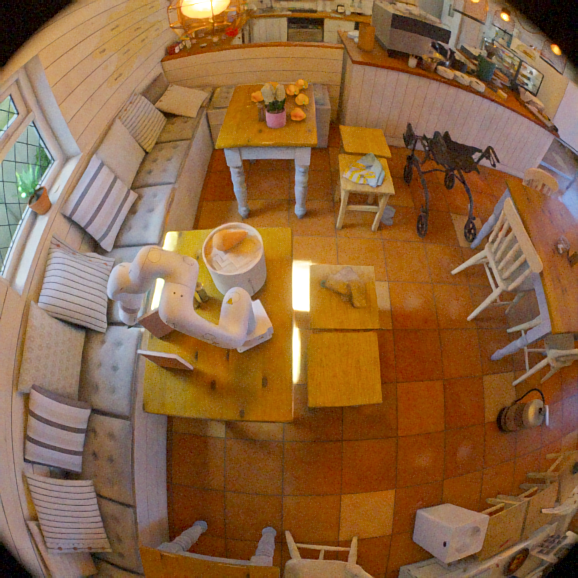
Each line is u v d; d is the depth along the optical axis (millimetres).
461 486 1508
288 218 2233
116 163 1513
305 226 2204
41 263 1108
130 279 739
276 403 1029
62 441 992
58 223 1213
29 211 1065
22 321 972
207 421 1711
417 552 1340
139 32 1324
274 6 2717
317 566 1017
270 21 2652
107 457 1136
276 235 1273
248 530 1455
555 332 1107
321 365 1388
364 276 1551
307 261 2097
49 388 1023
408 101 2074
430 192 2365
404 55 1733
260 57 1998
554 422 1592
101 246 1580
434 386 1776
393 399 1755
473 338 1887
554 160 2907
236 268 1023
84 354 1318
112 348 1334
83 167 1340
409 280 2047
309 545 1280
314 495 1548
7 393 806
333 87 2306
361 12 2641
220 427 1700
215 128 2316
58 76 779
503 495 1376
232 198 2310
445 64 1821
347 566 994
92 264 1345
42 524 642
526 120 1803
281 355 1091
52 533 649
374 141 1962
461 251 2146
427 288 2025
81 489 972
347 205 1964
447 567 1051
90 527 866
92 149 1382
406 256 2117
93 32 823
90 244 1560
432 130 2328
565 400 1649
